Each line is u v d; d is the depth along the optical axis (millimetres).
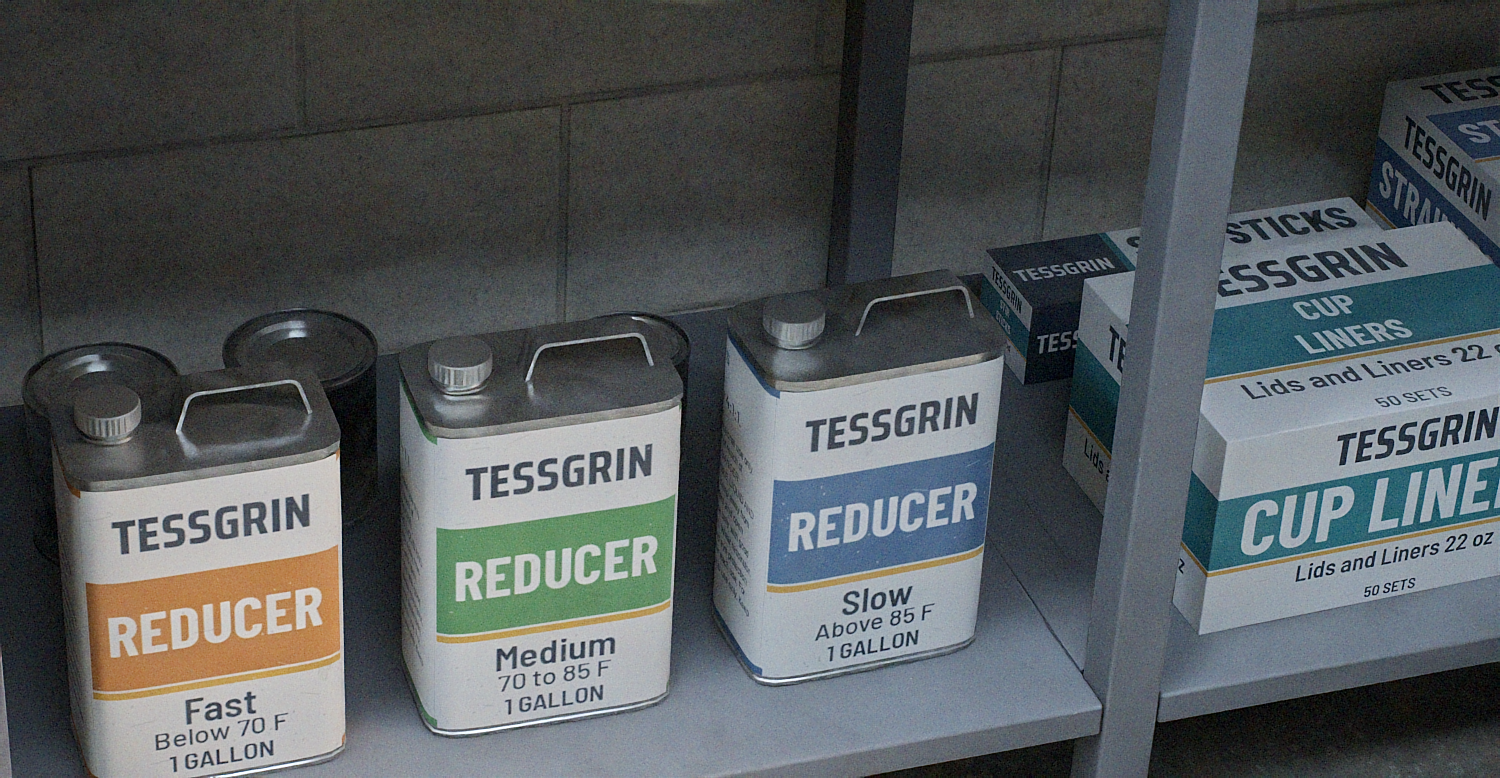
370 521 2430
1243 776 2595
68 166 2481
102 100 2461
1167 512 2216
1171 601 2260
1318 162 2858
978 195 2761
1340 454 2319
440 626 2181
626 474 2155
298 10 2474
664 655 2250
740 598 2287
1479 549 2418
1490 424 2355
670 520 2191
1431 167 2681
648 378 2154
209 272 2566
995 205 2772
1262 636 2365
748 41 2612
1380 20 2799
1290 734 2641
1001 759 2599
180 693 2133
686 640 2330
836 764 2240
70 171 2483
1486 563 2428
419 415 2120
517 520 2148
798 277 2747
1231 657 2343
